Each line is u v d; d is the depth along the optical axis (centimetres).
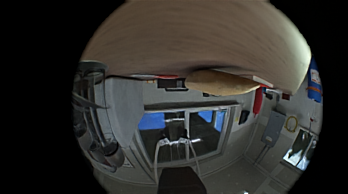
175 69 18.4
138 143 70.9
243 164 143.9
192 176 7.7
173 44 5.6
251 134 158.6
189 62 12.1
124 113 18.7
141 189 58.9
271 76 10.7
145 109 59.6
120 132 14.6
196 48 6.6
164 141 16.2
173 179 6.6
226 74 12.9
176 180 6.5
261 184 64.6
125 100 19.9
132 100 26.5
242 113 108.4
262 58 5.5
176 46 6.1
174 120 441.8
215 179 114.8
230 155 142.4
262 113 136.4
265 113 129.2
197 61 11.4
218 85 13.2
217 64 12.2
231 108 111.4
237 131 122.3
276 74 8.3
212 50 6.8
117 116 14.1
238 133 125.9
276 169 66.9
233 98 96.8
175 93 67.3
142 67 12.7
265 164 102.5
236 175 116.1
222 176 120.7
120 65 7.7
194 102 76.6
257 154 133.7
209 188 93.1
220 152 134.6
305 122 34.1
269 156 100.6
